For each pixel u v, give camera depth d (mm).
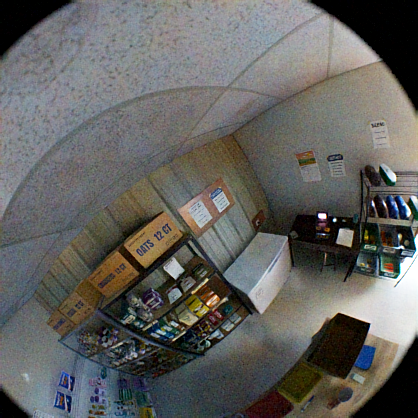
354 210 620
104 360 828
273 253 1307
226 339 1302
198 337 1131
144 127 400
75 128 162
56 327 481
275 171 1495
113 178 666
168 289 1158
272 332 1001
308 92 363
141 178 1161
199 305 1069
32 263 361
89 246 1036
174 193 1374
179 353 1033
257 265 1338
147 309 1000
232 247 1758
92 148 292
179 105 370
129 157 574
